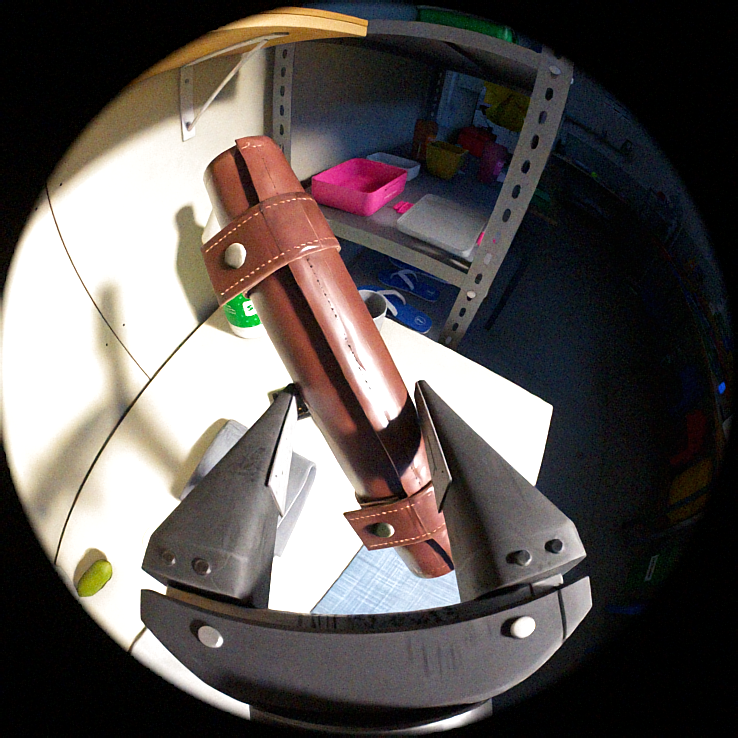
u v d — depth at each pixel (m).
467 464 0.088
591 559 0.885
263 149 0.101
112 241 0.242
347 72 0.388
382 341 0.127
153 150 0.215
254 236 0.102
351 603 0.278
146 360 0.397
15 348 0.133
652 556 0.673
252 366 0.438
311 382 0.118
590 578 0.826
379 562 0.311
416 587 0.294
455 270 0.425
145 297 0.344
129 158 0.190
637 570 0.726
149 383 0.422
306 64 0.298
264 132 0.361
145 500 0.305
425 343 0.492
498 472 0.083
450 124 0.992
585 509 1.032
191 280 0.421
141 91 0.121
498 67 0.313
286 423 0.110
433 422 0.111
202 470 0.321
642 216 2.356
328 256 0.113
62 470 0.247
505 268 1.872
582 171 2.199
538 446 0.411
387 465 0.124
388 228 0.462
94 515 0.264
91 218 0.191
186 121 0.222
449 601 0.284
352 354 0.114
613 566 0.838
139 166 0.213
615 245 2.619
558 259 2.110
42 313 0.171
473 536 0.066
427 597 0.287
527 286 1.802
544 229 0.963
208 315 0.503
